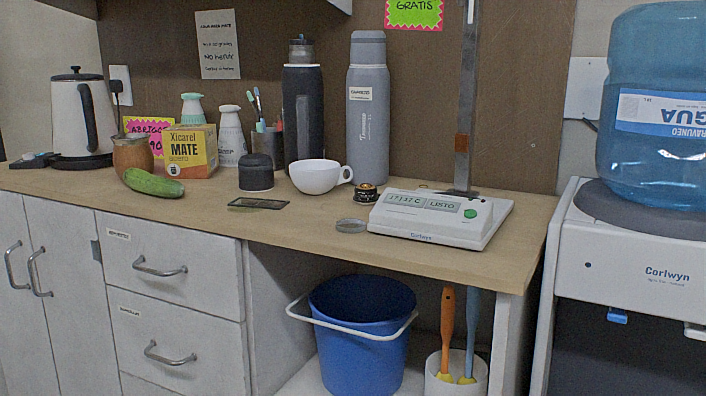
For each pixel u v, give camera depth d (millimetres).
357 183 1125
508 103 1056
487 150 1100
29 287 1233
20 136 1855
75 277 1142
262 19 1265
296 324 1099
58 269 1164
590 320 905
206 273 950
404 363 1062
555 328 938
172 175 1185
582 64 980
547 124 1032
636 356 886
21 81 1771
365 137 1090
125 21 1469
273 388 1050
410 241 824
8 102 1835
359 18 1152
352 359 984
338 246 804
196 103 1328
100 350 1172
